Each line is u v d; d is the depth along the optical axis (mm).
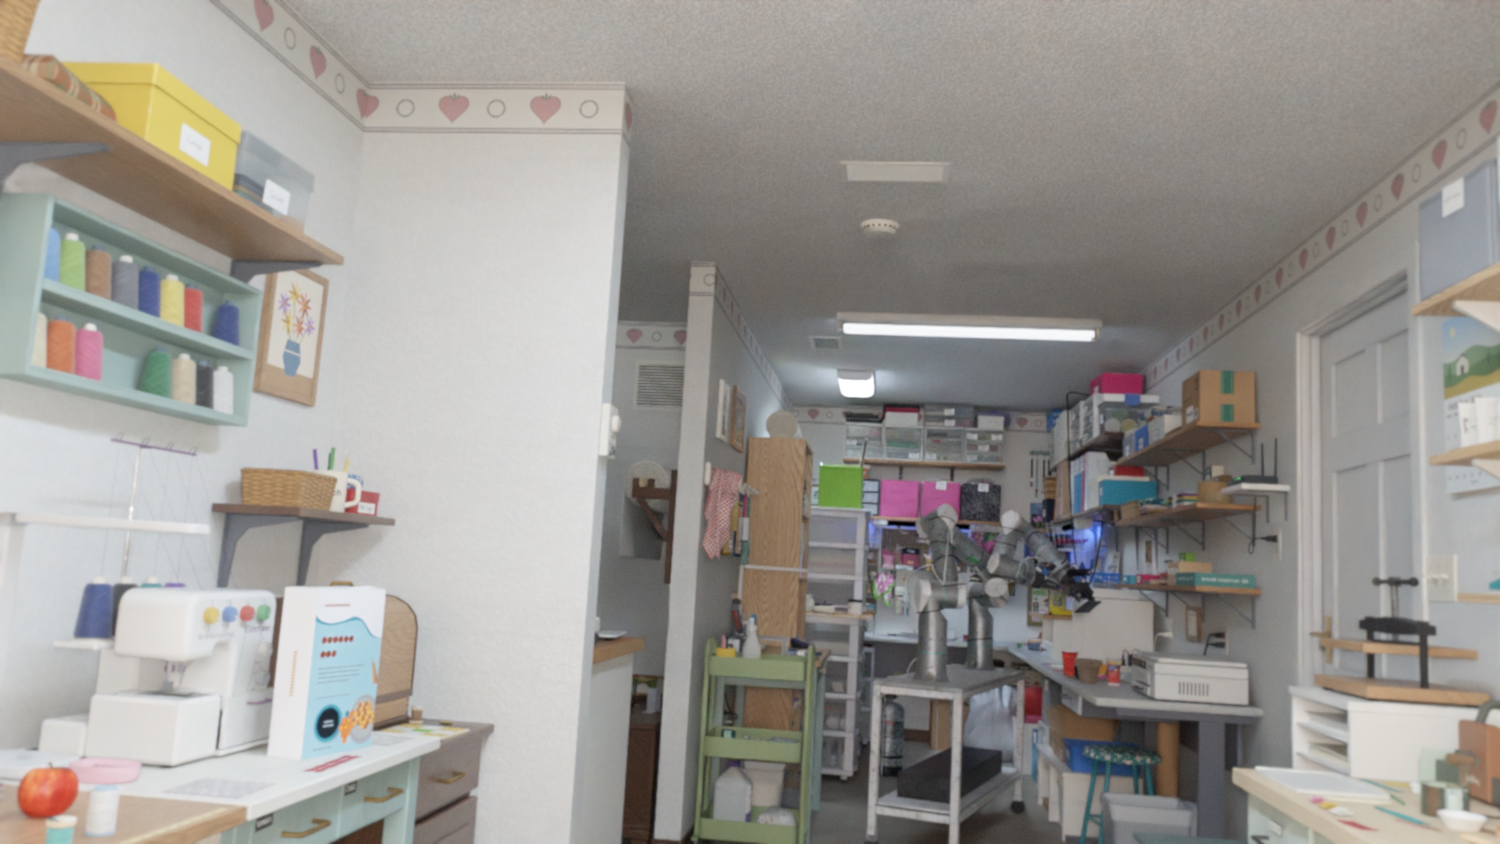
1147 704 4263
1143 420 5559
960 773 4609
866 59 2805
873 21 2611
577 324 2942
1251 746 4340
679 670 4530
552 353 2939
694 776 4725
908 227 4125
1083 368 6571
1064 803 5223
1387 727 2494
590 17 2670
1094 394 6340
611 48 2825
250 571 2624
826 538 8310
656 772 4610
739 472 5740
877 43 2718
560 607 2847
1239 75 2776
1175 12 2493
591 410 2906
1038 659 6329
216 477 2477
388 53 2926
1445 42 2557
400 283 3016
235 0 2475
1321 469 3902
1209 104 2950
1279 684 4060
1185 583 4500
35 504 1956
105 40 2081
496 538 2891
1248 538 4477
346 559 2931
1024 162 3427
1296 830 2159
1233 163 3341
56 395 1995
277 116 2661
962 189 3694
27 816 1477
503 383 2944
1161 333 5575
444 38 2823
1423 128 3022
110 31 2094
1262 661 4252
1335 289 3685
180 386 2241
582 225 2977
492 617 2865
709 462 4692
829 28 2657
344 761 1978
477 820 2801
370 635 2142
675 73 2947
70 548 2044
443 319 2988
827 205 3931
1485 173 2276
